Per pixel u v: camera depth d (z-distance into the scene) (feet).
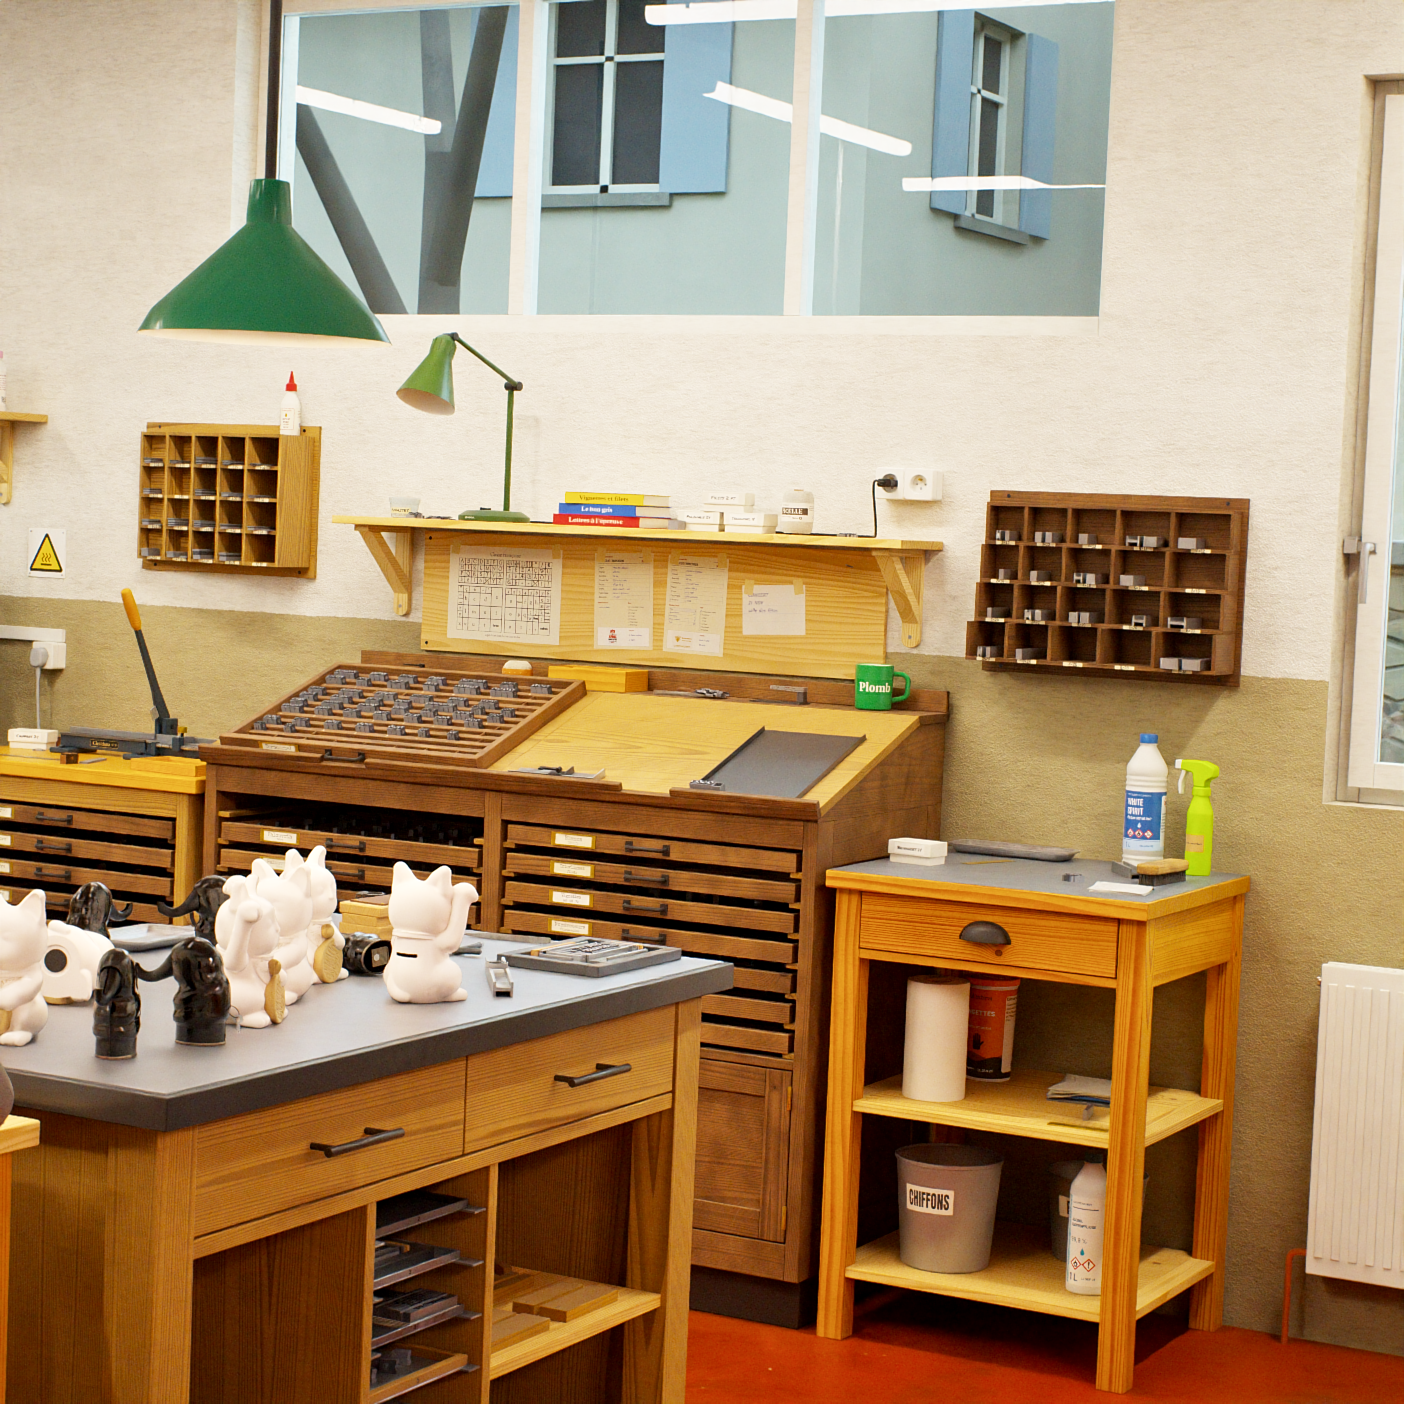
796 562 20.148
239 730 20.300
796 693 20.127
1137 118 18.906
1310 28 18.335
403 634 21.818
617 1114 13.364
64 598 23.403
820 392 20.074
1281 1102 18.636
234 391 22.515
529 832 19.058
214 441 22.560
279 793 20.017
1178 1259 18.676
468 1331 12.527
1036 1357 17.937
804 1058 18.114
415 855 19.501
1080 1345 18.245
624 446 20.843
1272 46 18.457
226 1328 12.019
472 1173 12.492
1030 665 19.347
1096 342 19.089
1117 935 17.166
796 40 20.411
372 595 21.944
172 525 22.522
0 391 23.251
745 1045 18.328
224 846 20.406
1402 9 18.051
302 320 12.134
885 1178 19.303
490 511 20.743
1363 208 18.393
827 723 19.283
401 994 12.393
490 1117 12.399
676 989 13.508
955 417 19.591
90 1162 10.628
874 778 18.700
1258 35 18.499
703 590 20.507
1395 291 18.290
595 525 20.270
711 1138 18.478
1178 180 18.784
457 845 20.068
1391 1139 18.012
